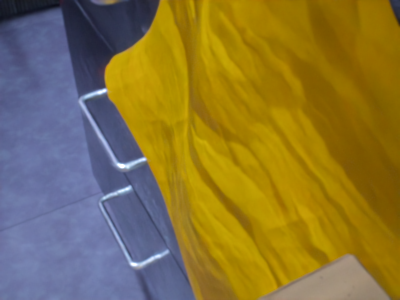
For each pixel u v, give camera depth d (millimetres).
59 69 1653
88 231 1231
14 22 1832
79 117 1501
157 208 755
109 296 1117
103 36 701
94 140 1017
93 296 1117
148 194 775
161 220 758
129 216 961
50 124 1480
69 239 1215
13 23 1827
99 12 679
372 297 151
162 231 775
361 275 156
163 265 846
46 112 1514
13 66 1660
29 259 1177
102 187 1119
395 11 228
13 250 1193
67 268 1163
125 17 591
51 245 1203
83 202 1290
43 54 1706
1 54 1703
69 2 811
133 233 982
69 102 1545
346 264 158
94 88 860
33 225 1241
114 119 807
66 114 1509
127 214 972
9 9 1821
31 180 1337
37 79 1617
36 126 1473
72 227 1239
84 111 786
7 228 1234
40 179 1339
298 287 153
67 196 1303
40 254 1186
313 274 156
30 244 1204
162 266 855
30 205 1282
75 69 948
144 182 772
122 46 639
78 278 1146
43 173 1353
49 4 1854
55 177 1345
